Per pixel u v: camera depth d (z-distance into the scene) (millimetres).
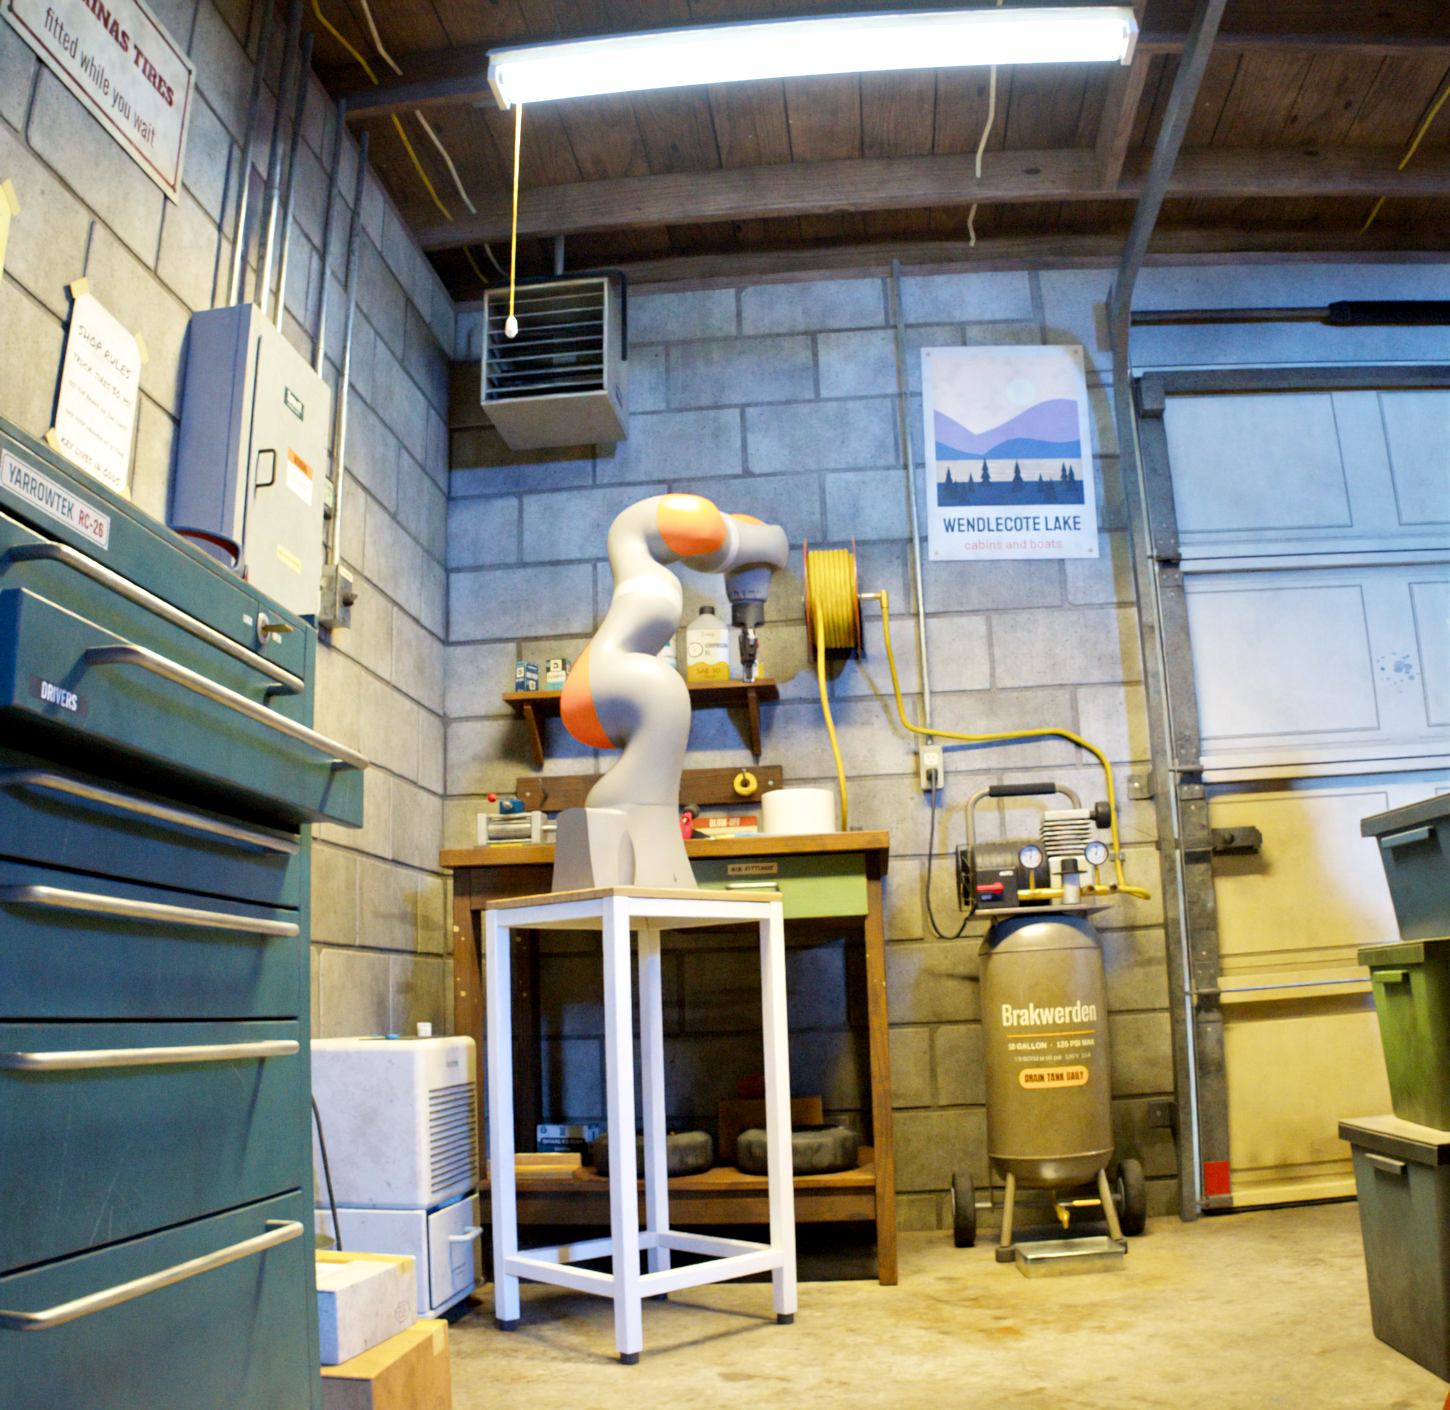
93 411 1865
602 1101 3343
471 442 3717
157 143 2050
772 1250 2341
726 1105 3103
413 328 3419
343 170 2921
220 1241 1109
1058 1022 2857
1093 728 3414
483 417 3729
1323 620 3391
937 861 3385
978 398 3609
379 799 3046
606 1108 3335
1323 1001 3209
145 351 2020
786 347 3690
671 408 3687
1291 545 3403
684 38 2380
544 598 3608
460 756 3544
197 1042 1109
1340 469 3465
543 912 2340
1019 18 2331
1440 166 3300
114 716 889
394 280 3275
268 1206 1212
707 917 2360
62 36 1743
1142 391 3458
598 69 2394
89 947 953
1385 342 3548
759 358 3691
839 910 2752
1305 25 2743
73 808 945
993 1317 2283
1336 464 3468
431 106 2916
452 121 3193
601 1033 3374
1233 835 3198
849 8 2839
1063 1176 2809
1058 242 3756
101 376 1887
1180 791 3309
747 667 3095
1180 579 3409
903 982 3333
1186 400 3539
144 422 2035
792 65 2416
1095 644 3455
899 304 3650
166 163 2084
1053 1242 2735
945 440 3593
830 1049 3316
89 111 1840
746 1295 2571
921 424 3612
